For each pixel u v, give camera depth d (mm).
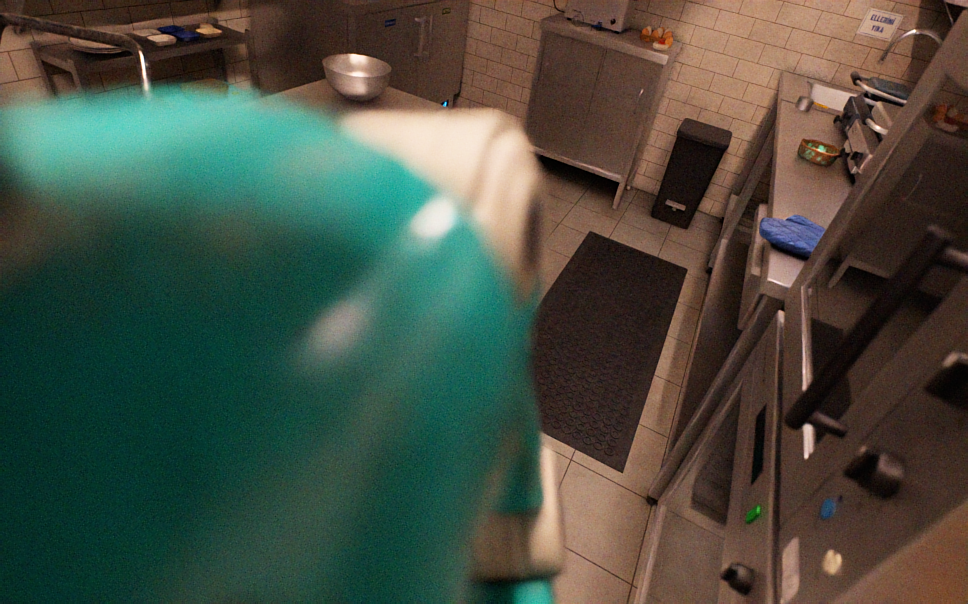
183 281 60
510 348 114
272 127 96
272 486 52
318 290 71
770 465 791
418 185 100
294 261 72
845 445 581
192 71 2572
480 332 99
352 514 59
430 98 3388
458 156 167
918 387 490
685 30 2994
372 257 81
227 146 88
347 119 199
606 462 1803
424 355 81
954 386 403
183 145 85
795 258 1217
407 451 71
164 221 68
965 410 399
